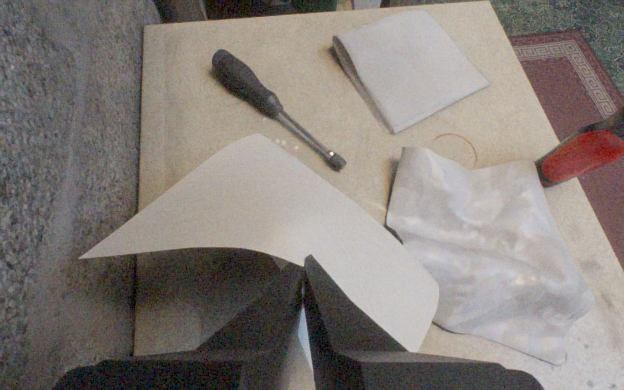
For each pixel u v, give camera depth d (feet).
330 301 0.286
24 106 0.648
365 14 1.469
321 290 0.305
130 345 0.943
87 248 0.797
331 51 1.379
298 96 1.285
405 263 0.678
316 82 1.315
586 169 1.024
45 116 0.705
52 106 0.733
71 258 0.732
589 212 1.166
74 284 0.730
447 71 1.346
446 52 1.371
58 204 0.710
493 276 0.903
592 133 0.962
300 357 0.947
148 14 1.504
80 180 0.805
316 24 1.431
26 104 0.654
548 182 1.158
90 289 0.786
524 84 1.367
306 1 2.033
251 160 0.803
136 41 1.303
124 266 0.968
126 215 1.023
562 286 0.914
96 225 0.849
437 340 0.983
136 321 0.960
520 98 1.339
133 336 0.959
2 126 0.588
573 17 5.295
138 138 1.194
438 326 0.998
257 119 1.236
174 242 0.444
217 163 0.796
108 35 1.062
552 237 1.007
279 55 1.356
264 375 0.205
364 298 0.484
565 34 5.120
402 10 1.490
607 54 5.031
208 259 1.036
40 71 0.708
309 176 0.754
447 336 0.989
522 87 1.361
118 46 1.126
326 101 1.283
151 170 1.137
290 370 0.319
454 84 1.326
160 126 1.203
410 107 1.271
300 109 1.263
